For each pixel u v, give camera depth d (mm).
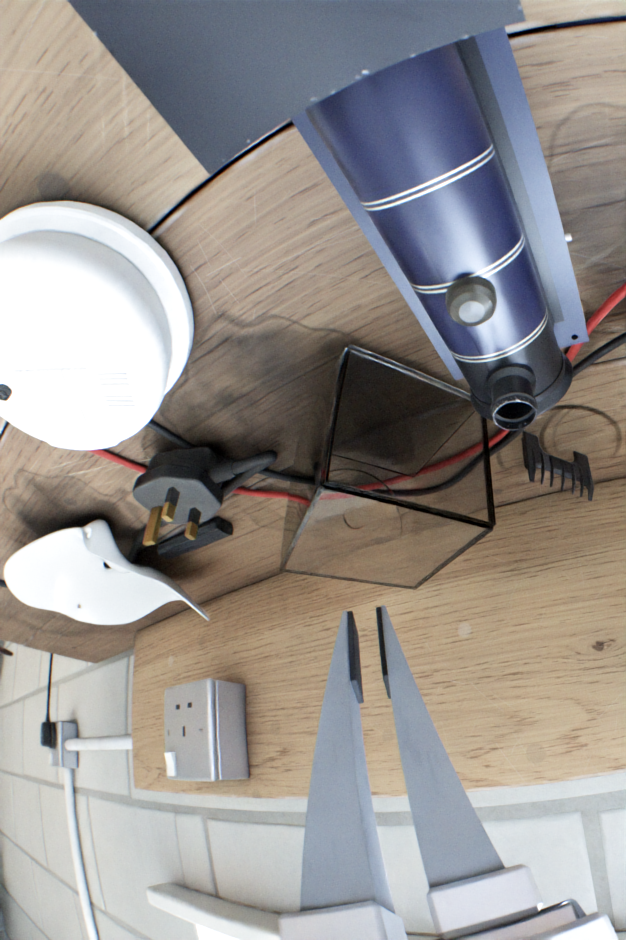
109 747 350
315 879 76
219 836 334
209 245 82
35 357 54
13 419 65
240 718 298
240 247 89
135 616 270
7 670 616
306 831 84
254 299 113
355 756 104
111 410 95
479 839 93
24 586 155
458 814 97
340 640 131
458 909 77
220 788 294
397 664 129
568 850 286
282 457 205
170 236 70
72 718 444
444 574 303
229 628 333
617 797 293
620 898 272
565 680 270
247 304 113
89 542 169
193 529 176
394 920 84
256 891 312
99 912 337
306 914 67
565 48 54
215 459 176
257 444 189
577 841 287
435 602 299
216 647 331
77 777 410
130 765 383
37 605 173
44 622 270
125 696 415
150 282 74
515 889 82
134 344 78
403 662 130
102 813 378
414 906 290
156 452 161
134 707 341
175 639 348
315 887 74
